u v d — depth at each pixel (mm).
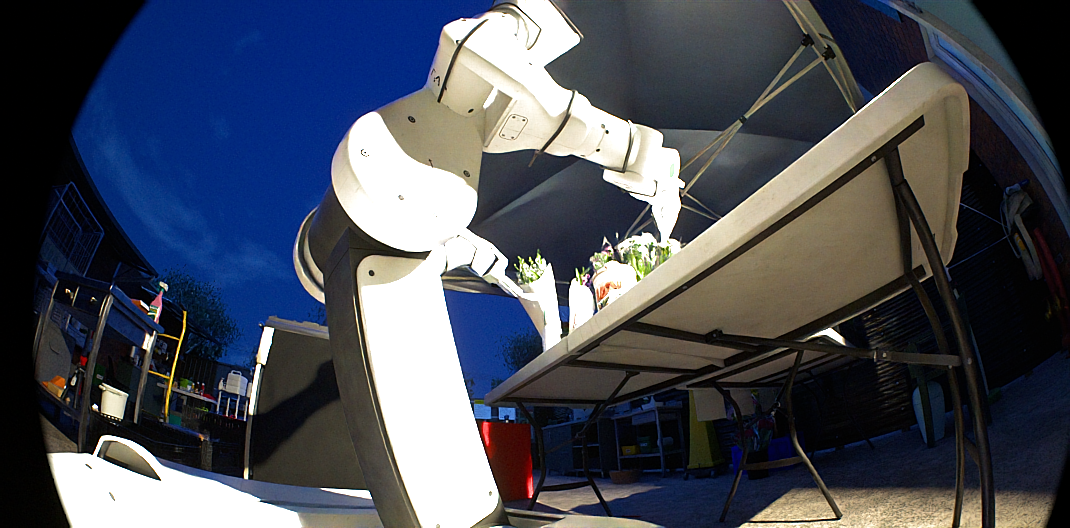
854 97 982
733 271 494
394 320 242
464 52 217
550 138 326
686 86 1605
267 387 755
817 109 1317
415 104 248
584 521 261
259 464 642
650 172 411
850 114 1213
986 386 583
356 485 836
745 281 528
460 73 244
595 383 1270
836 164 218
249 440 648
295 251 274
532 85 254
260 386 746
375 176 196
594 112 333
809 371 1551
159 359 2576
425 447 231
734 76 1348
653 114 2066
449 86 261
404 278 261
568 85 1488
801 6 591
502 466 2440
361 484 848
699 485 2192
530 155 1979
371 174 193
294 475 712
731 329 774
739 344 881
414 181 230
